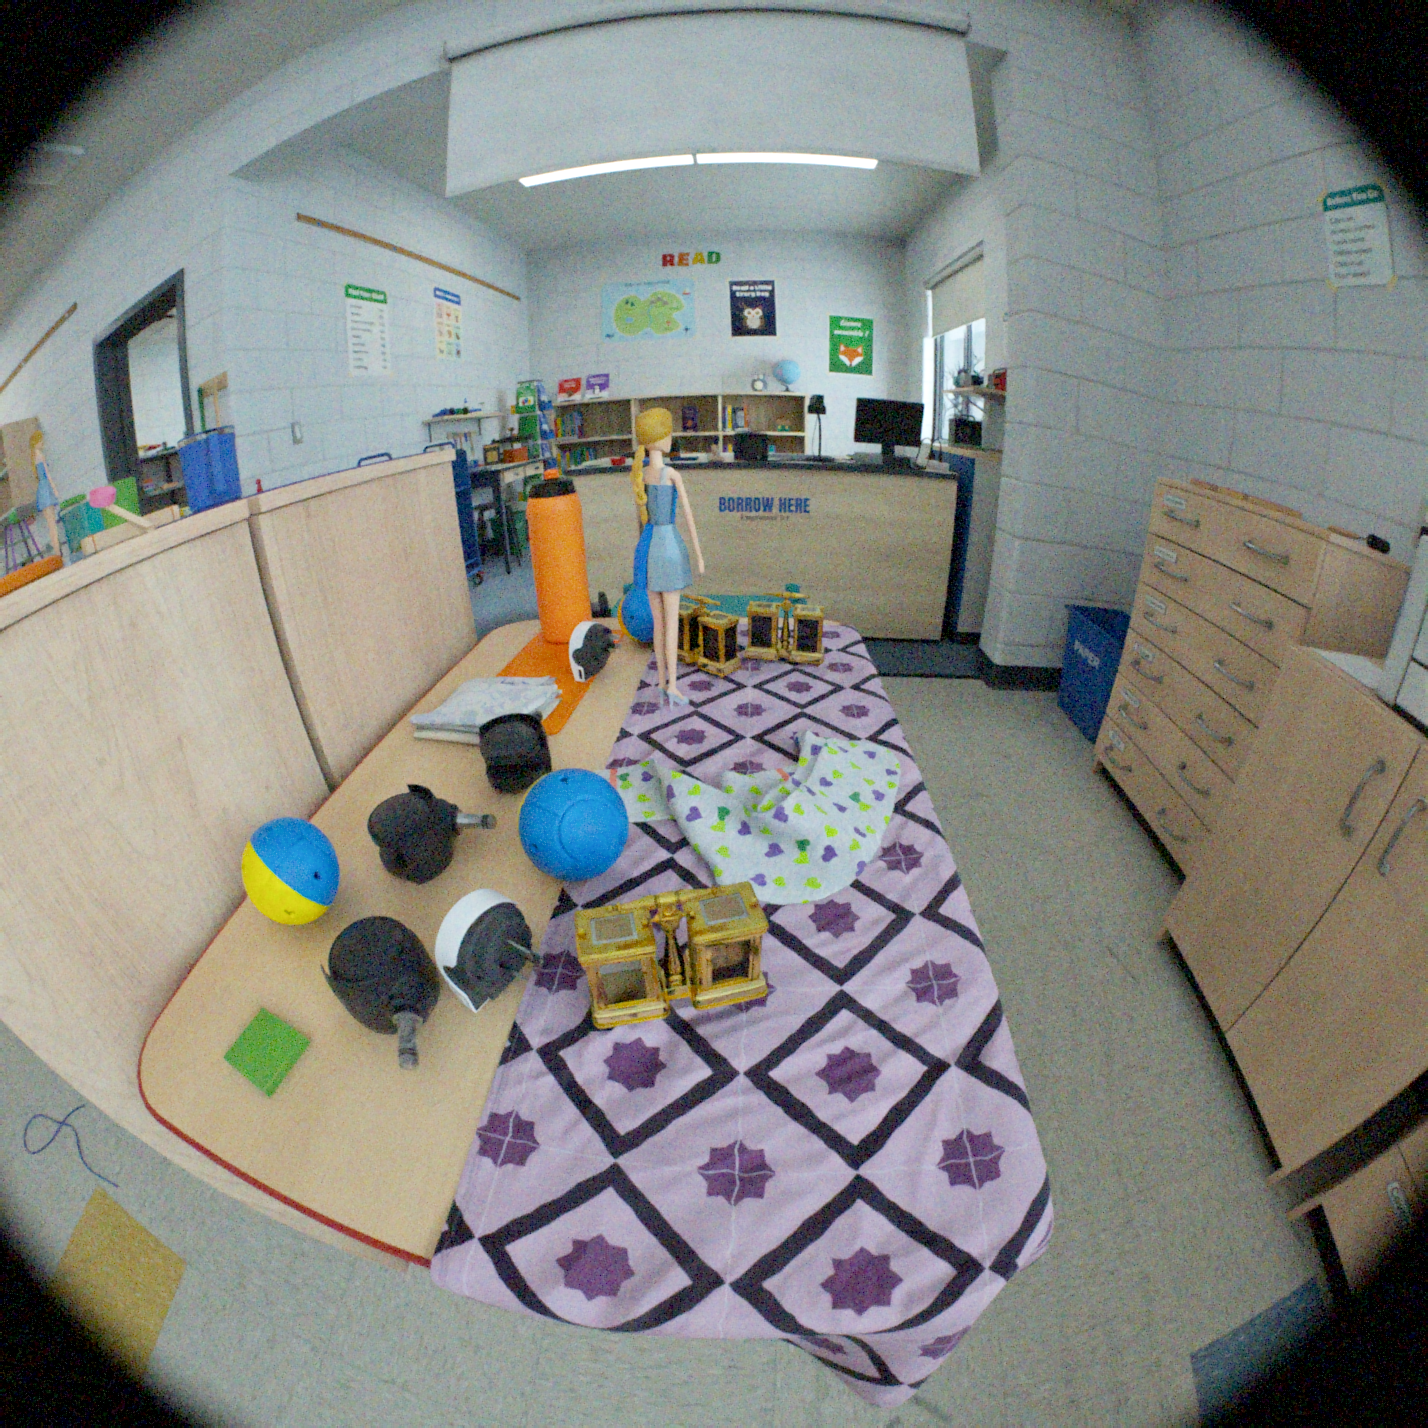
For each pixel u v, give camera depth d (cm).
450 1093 22.8
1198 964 72.6
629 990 27.3
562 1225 17.3
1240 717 81.7
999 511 180.2
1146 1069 65.8
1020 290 132.6
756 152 114.4
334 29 71.1
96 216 91.6
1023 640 186.3
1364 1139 31.1
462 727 53.7
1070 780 144.2
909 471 198.4
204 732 34.4
